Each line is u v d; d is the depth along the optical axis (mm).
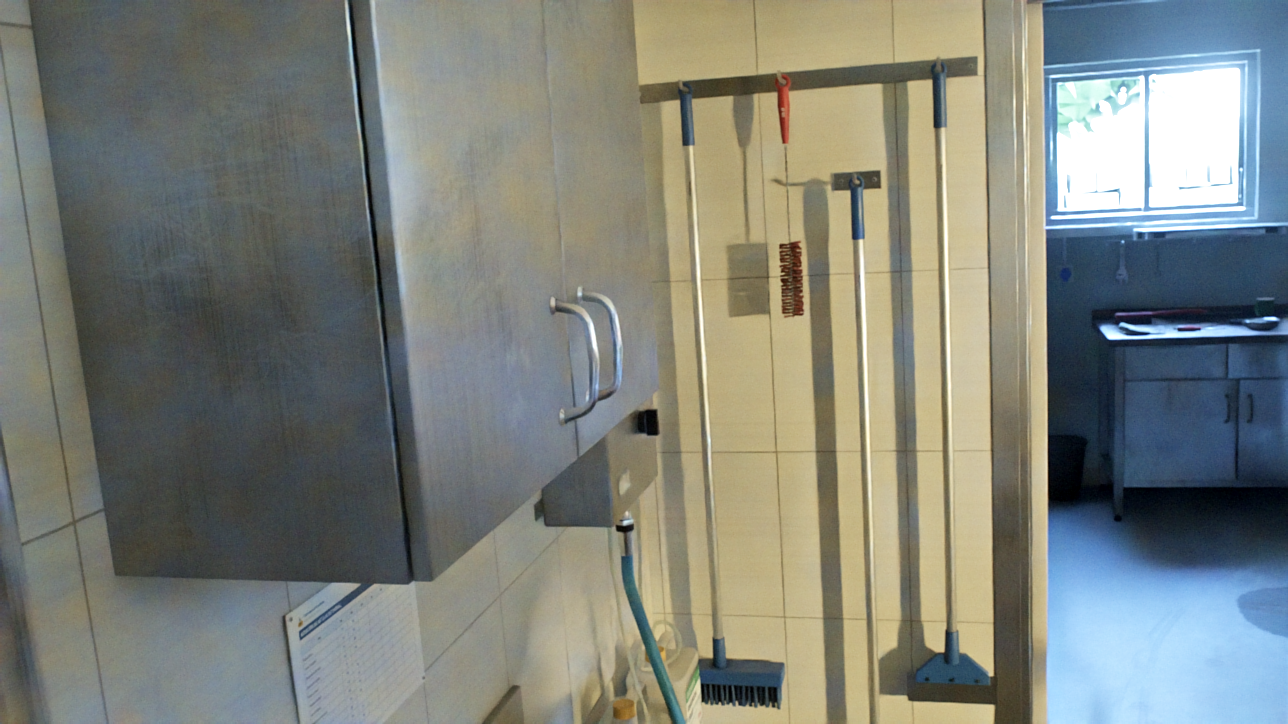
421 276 902
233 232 894
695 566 2728
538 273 1164
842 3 2411
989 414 2494
